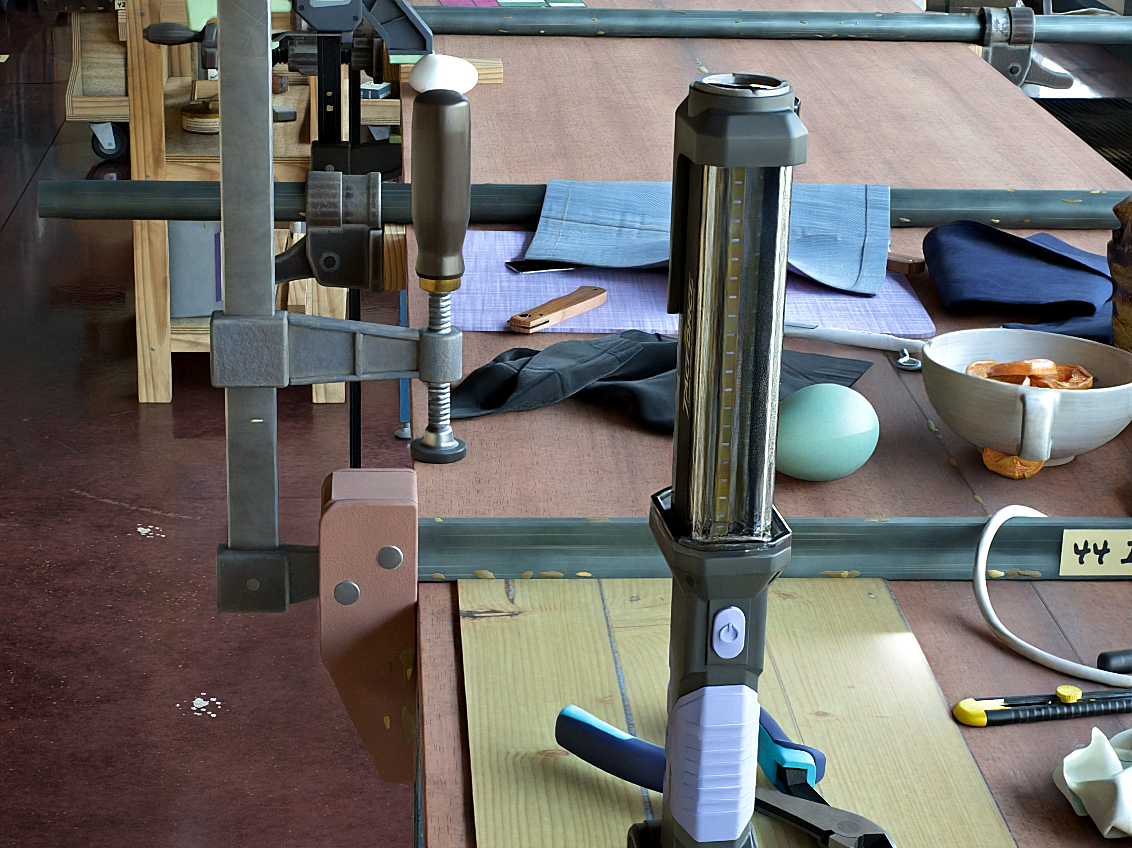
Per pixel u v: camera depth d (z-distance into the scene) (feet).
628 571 4.362
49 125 23.716
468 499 4.743
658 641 4.112
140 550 13.585
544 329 5.796
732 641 2.992
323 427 15.611
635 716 3.839
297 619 12.754
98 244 19.639
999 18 9.580
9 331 17.364
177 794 10.906
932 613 4.280
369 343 4.877
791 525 4.357
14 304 17.996
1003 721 3.853
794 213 6.683
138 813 10.730
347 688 4.318
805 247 6.468
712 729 3.035
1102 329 5.654
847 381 5.481
